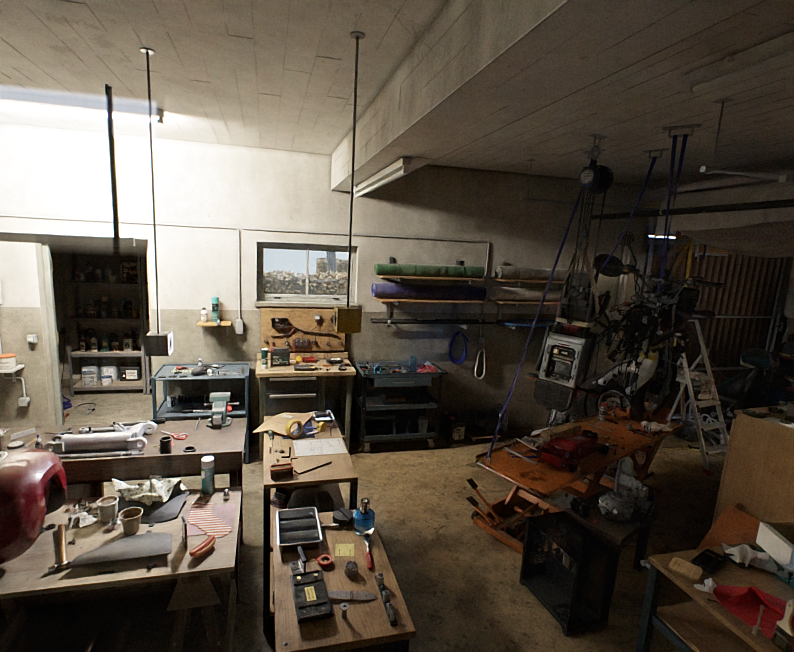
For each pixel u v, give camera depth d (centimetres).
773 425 286.8
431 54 172.2
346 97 263.0
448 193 467.0
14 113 336.0
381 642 141.6
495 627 249.2
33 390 409.3
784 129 284.2
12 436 253.0
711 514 371.6
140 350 591.7
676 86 222.8
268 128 343.4
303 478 230.6
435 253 475.6
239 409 418.4
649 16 99.1
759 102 239.5
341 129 335.7
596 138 325.1
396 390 494.0
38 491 175.8
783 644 142.2
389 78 230.2
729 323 587.6
